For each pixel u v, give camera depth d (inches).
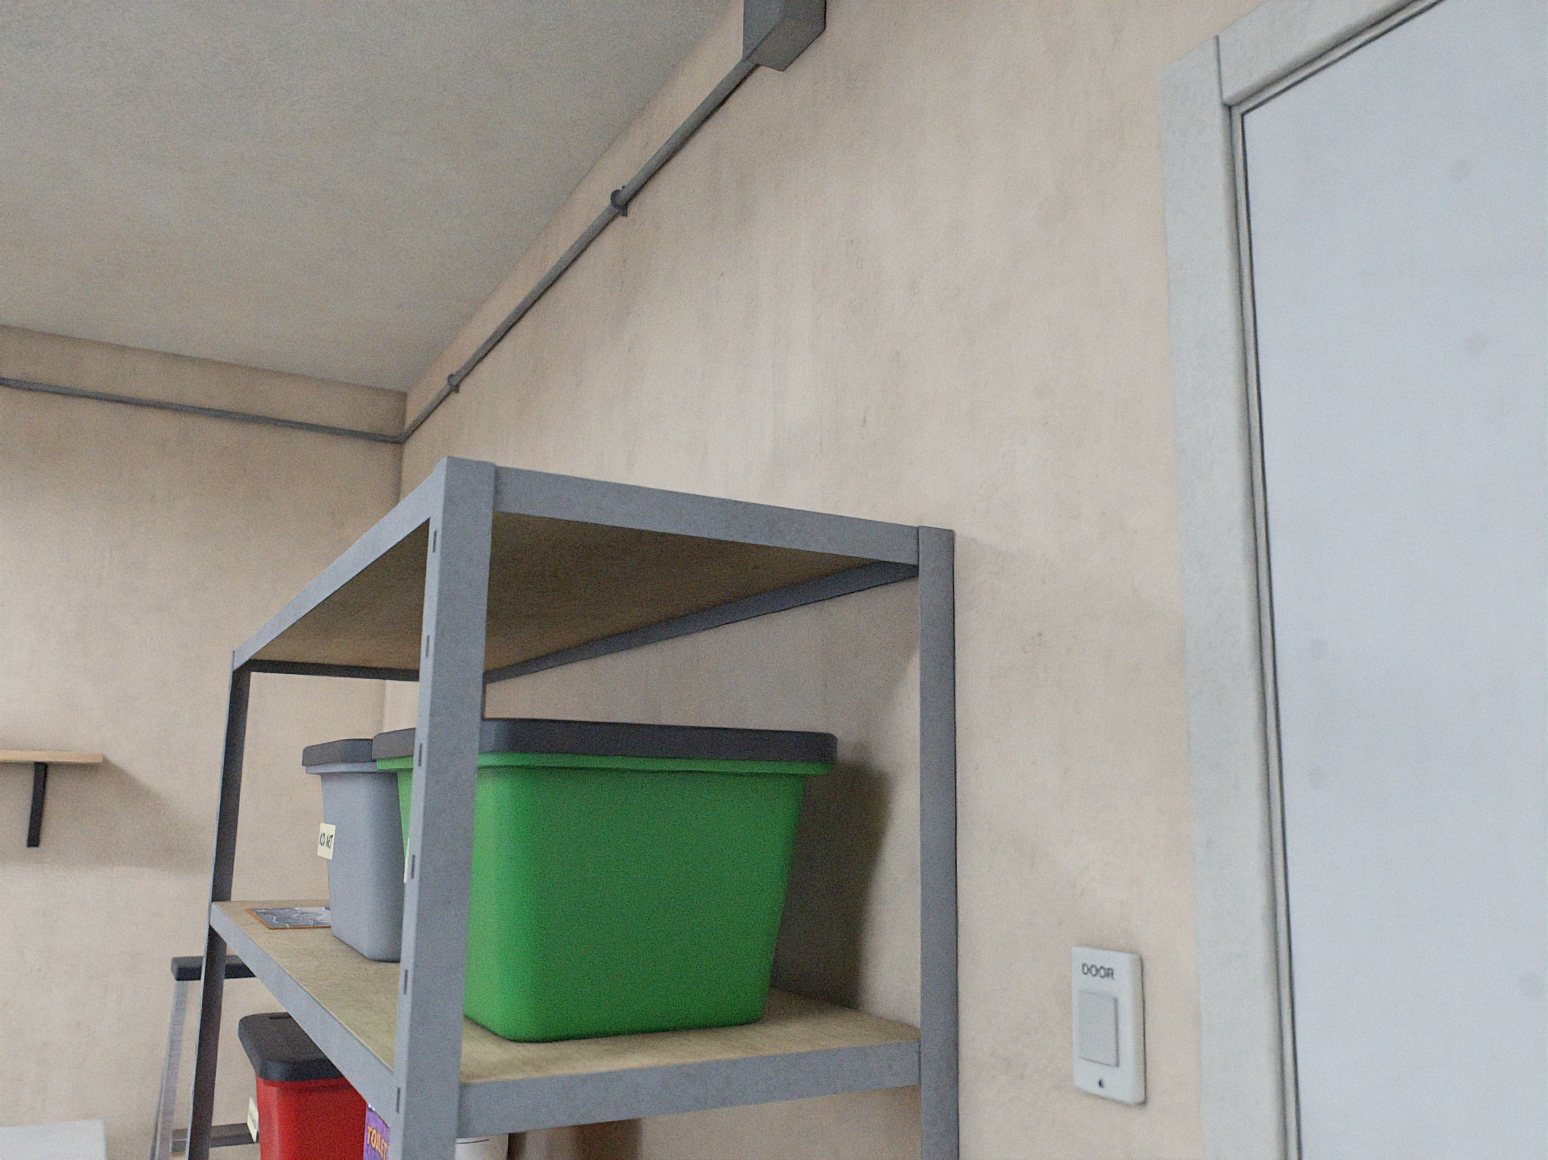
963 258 44.17
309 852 118.63
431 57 70.46
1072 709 36.90
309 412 124.84
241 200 87.99
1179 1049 32.04
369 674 89.43
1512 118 26.63
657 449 67.57
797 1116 48.03
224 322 111.24
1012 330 41.28
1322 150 30.97
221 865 82.93
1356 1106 27.50
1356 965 27.87
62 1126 100.65
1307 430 30.54
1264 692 30.88
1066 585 37.68
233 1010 113.35
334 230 92.57
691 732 39.50
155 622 115.05
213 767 115.62
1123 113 37.56
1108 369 37.02
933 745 41.18
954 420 43.65
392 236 93.46
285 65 71.39
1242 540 31.41
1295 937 29.35
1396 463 28.30
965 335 43.59
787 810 42.17
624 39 68.53
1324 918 28.72
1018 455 40.34
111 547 114.17
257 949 59.42
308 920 70.39
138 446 116.57
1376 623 28.33
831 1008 44.92
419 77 72.47
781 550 44.70
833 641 49.32
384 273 100.20
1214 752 31.47
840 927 46.74
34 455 112.17
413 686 113.53
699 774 40.52
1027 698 38.73
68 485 113.17
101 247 95.96
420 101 75.01
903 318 47.23
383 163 82.54
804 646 51.31
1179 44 35.76
